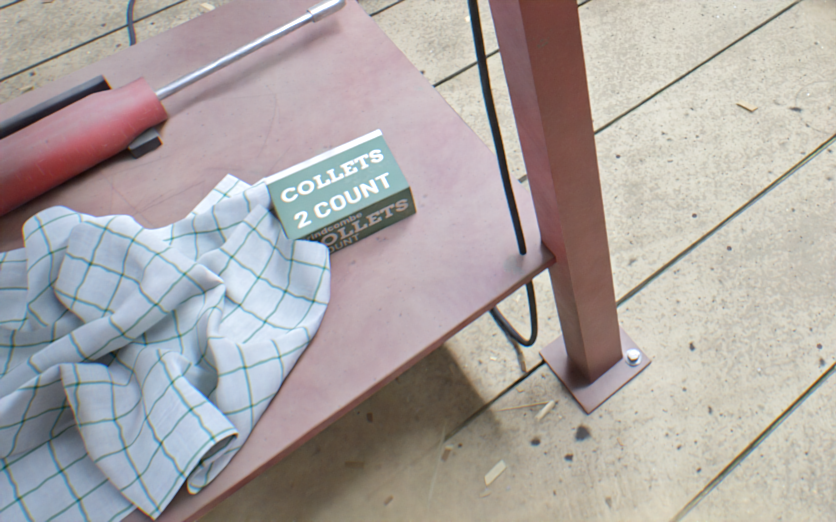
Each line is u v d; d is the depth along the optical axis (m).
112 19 1.232
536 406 0.873
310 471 0.824
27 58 1.178
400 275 0.735
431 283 0.730
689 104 1.148
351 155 0.770
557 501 0.813
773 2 1.285
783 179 1.071
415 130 0.840
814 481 0.830
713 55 1.210
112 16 1.236
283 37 0.921
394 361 0.684
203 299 0.695
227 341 0.644
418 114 0.854
